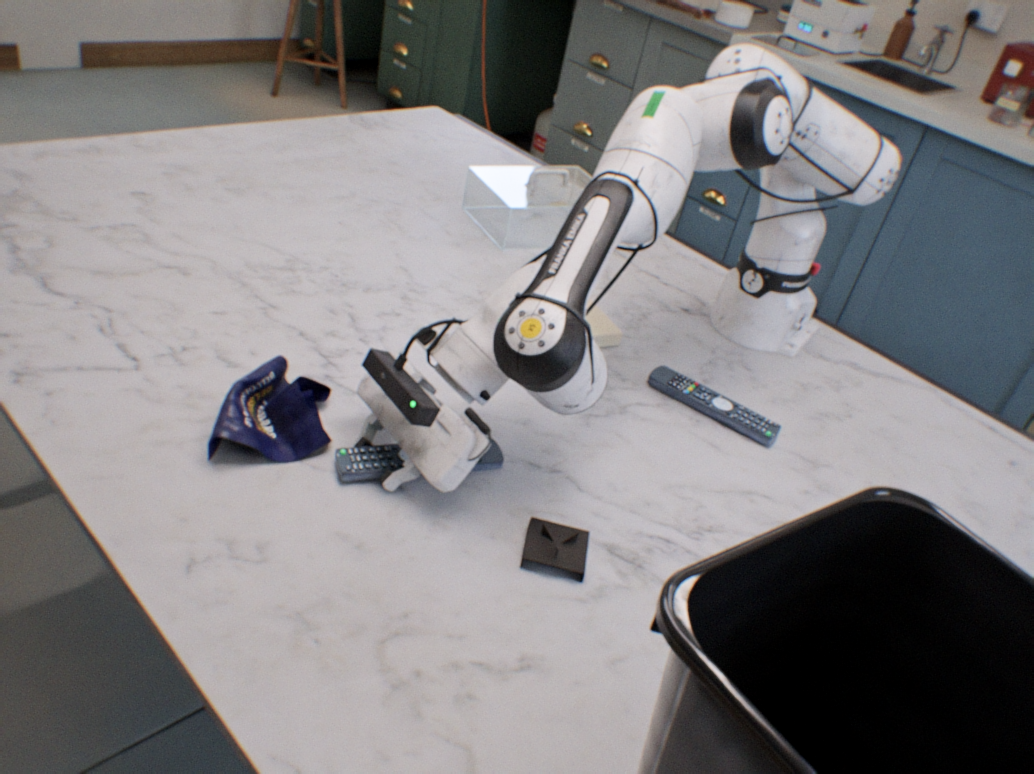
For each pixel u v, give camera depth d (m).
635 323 1.505
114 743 1.461
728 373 1.427
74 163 1.591
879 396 1.460
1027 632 0.630
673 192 1.027
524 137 4.360
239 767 1.469
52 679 1.533
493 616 0.920
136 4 3.996
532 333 0.904
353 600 0.902
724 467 1.214
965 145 2.414
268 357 1.219
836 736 0.764
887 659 0.719
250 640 0.839
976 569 0.654
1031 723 0.635
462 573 0.961
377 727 0.790
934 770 0.697
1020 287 2.420
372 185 1.766
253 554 0.926
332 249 1.512
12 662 1.545
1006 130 2.397
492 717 0.821
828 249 2.792
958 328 2.570
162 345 1.195
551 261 0.946
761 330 1.497
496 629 0.907
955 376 2.615
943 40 2.780
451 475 0.995
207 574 0.893
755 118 1.052
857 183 1.294
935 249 2.555
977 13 2.784
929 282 2.594
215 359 1.192
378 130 2.027
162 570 0.886
